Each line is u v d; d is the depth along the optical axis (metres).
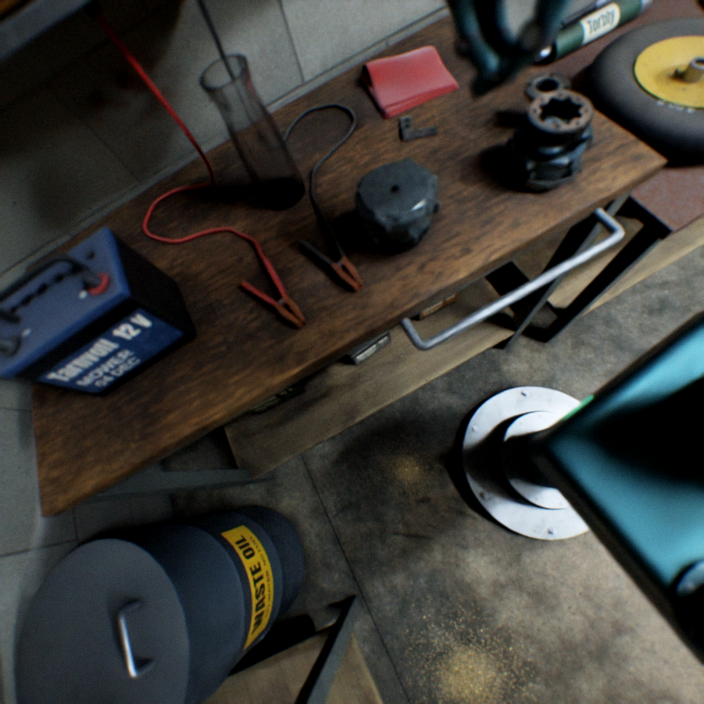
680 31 0.597
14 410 0.884
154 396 0.488
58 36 0.432
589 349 1.106
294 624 1.034
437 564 1.003
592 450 0.334
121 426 0.484
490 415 1.067
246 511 1.068
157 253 0.589
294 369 0.450
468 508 1.035
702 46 0.585
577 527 0.913
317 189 0.551
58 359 0.398
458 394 1.158
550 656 0.865
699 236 0.971
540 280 0.461
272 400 1.037
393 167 0.415
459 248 0.454
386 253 0.478
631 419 0.335
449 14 0.642
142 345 0.457
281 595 0.884
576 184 0.446
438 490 1.072
